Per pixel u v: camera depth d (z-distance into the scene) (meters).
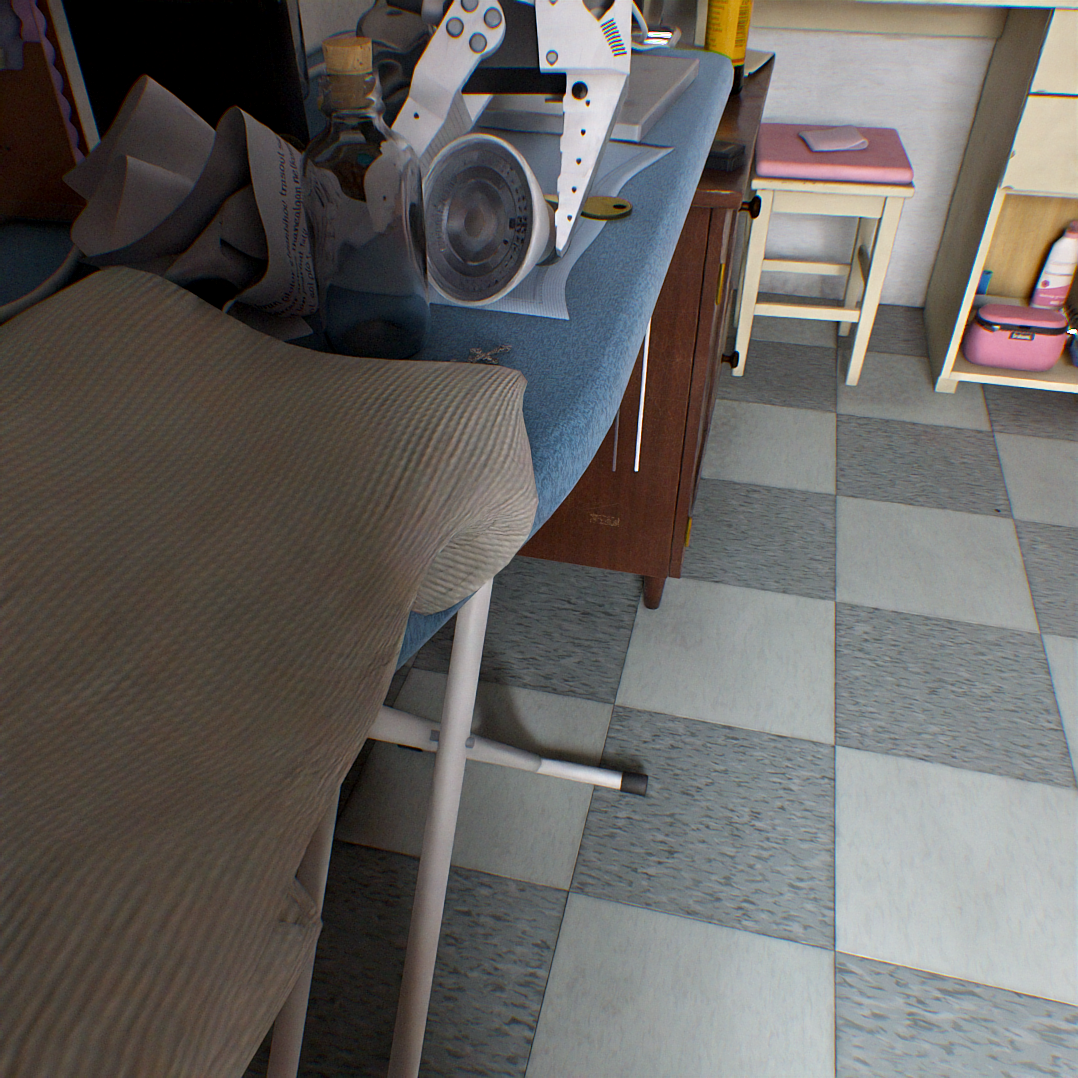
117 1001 0.144
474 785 1.253
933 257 2.316
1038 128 1.700
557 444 0.313
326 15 0.920
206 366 0.318
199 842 0.169
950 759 1.291
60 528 0.243
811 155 1.865
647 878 1.149
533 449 0.307
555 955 1.073
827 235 2.343
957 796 1.244
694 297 1.167
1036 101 1.677
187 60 0.490
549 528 1.433
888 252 1.899
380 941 1.085
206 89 0.499
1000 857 1.175
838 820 1.214
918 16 1.982
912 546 1.649
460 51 0.351
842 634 1.478
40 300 0.384
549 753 1.295
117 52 0.488
